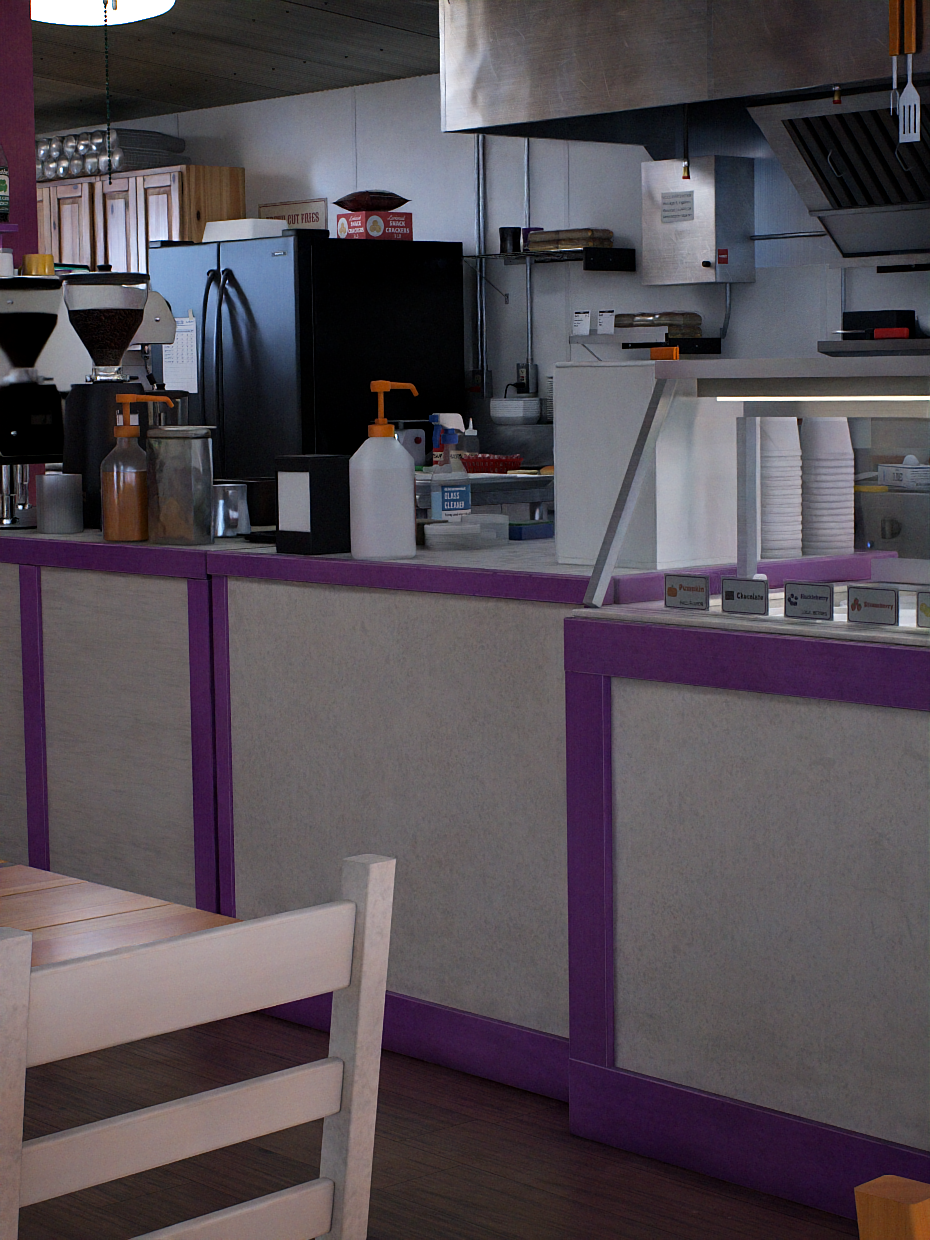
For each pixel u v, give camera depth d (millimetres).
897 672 3584
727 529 4487
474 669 4464
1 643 5670
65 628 5468
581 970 4121
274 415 9053
